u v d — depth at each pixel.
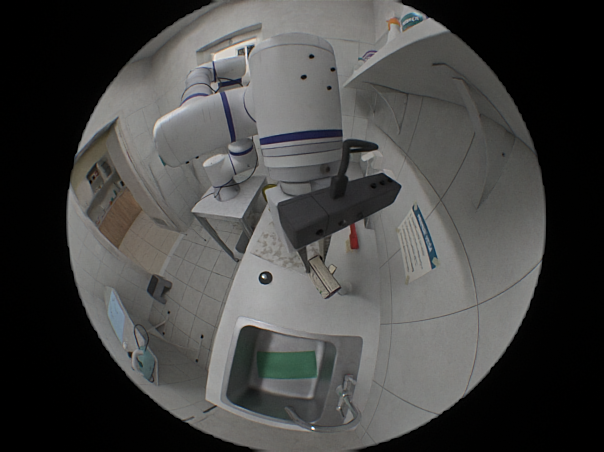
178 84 0.583
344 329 0.407
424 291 0.245
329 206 0.099
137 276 0.820
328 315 0.447
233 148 0.702
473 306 0.090
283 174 0.143
